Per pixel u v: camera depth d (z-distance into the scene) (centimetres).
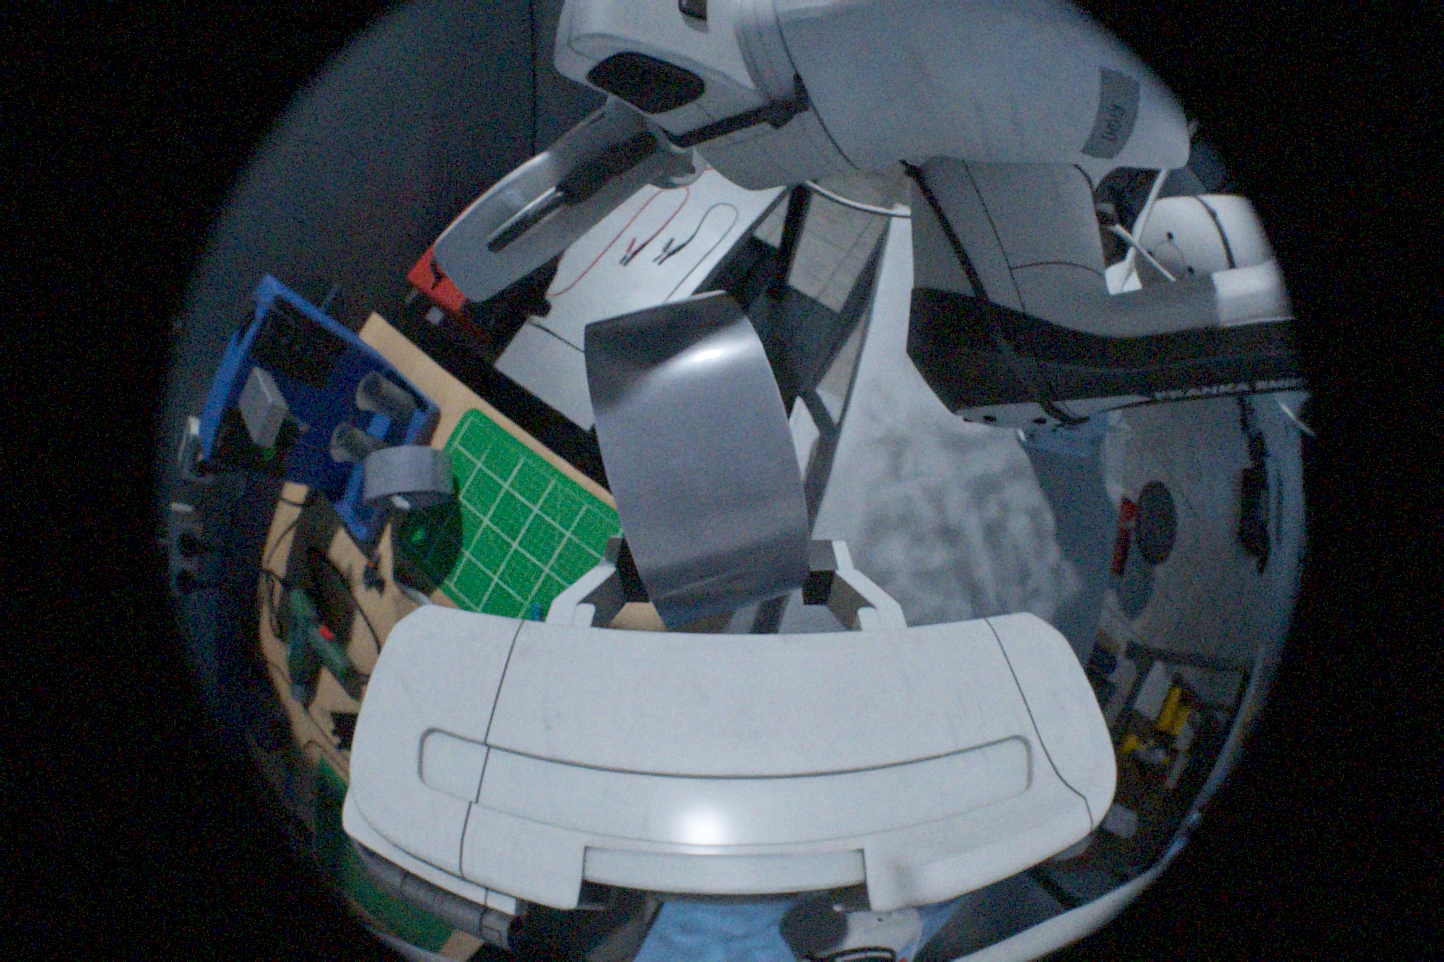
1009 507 46.1
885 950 25.6
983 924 107.8
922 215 14.9
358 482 46.0
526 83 47.5
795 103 8.7
